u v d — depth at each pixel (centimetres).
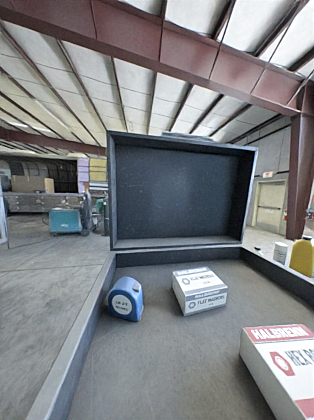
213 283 25.1
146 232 44.1
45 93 449.6
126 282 22.4
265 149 466.5
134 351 17.1
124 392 13.6
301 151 317.9
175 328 20.2
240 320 21.9
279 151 417.5
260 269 36.1
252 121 462.2
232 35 234.5
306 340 15.5
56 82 394.0
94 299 20.0
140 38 220.1
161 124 554.9
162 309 23.5
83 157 579.3
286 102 289.8
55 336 102.6
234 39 239.5
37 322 113.1
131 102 441.1
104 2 203.2
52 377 11.5
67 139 886.8
